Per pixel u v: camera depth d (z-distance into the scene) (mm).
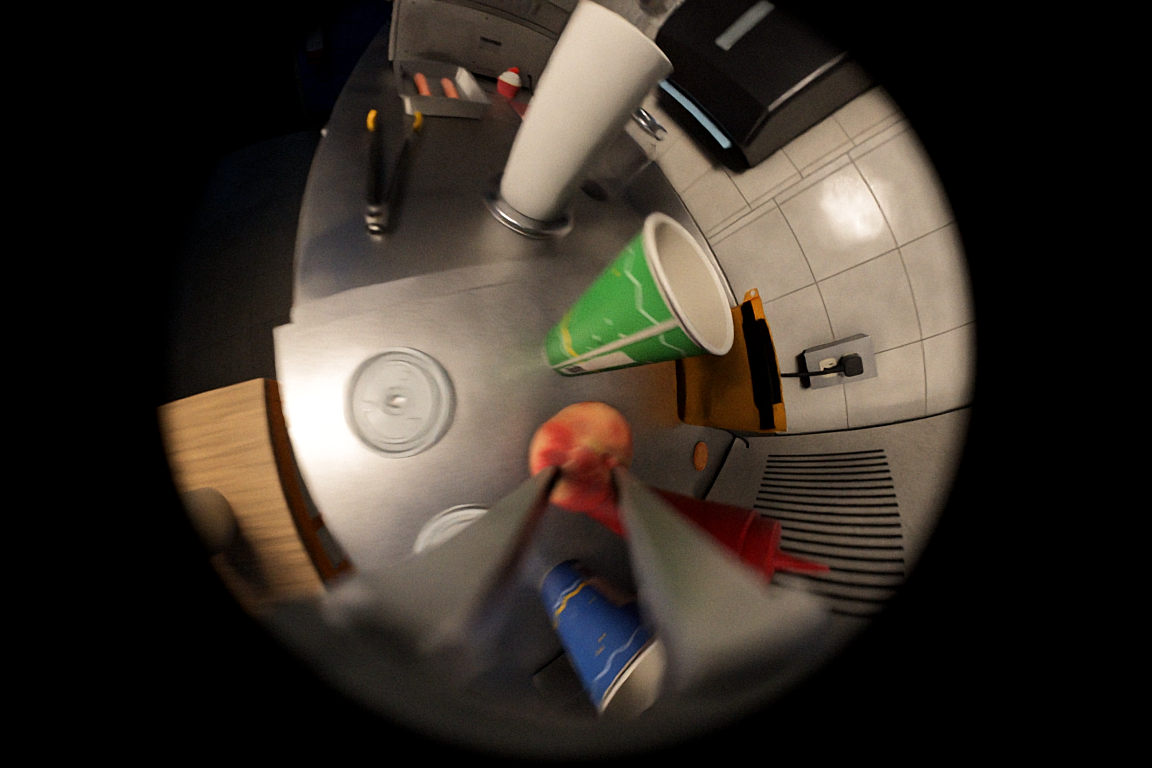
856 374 169
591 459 134
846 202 143
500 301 216
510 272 230
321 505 90
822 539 107
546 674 99
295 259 619
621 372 275
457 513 138
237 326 406
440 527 131
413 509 128
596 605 105
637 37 67
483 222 230
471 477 159
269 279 528
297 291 113
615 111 130
